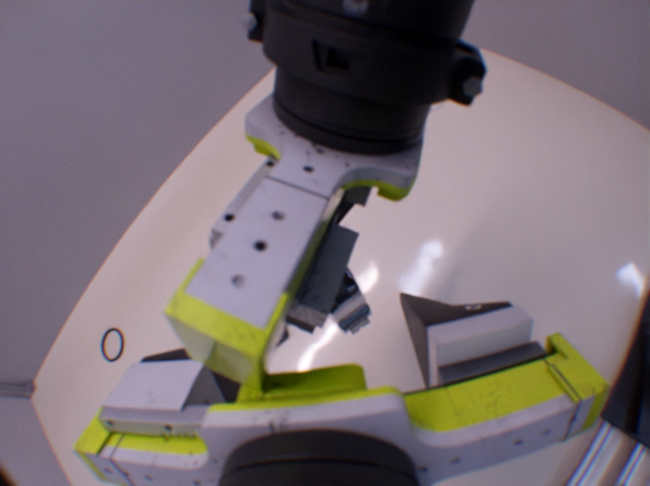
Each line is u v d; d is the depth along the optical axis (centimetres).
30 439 38.2
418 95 7.6
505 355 9.6
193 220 51.8
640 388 23.5
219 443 7.1
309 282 10.4
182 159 58.2
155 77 44.4
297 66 7.5
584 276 33.4
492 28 46.9
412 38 6.7
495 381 8.8
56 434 42.2
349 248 11.5
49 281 45.0
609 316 30.5
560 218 37.1
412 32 6.5
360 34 6.6
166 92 47.6
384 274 40.6
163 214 54.3
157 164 54.1
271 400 7.6
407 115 8.8
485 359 9.8
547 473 25.8
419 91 7.5
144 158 51.1
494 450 7.3
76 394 44.5
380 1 5.9
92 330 48.8
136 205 54.6
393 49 6.5
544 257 35.9
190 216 52.3
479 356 10.0
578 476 23.0
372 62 6.8
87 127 39.5
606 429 24.1
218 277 6.3
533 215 38.4
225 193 52.3
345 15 6.4
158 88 46.0
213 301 6.0
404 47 6.6
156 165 54.0
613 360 28.4
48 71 29.9
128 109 43.7
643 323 26.4
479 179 42.4
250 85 61.2
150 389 10.0
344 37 6.4
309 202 8.0
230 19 48.3
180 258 49.5
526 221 38.3
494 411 7.7
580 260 34.3
